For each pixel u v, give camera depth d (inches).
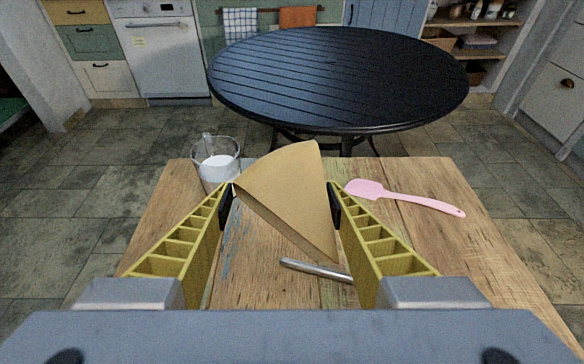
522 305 17.46
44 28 81.45
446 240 21.07
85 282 51.53
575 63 68.01
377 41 60.47
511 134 81.88
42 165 77.24
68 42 84.21
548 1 74.63
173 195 25.31
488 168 71.34
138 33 82.00
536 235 56.28
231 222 22.89
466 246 20.64
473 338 2.12
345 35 64.13
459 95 41.40
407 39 60.90
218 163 24.37
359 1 75.15
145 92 95.02
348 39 61.99
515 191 65.25
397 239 4.03
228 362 1.98
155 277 3.31
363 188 24.88
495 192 65.19
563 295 47.42
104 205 65.58
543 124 76.53
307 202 5.64
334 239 5.47
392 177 26.28
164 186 26.21
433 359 1.98
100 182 71.48
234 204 24.33
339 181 26.06
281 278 19.20
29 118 96.50
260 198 5.61
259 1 75.67
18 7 73.53
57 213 64.14
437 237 21.28
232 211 23.75
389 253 4.14
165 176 27.24
